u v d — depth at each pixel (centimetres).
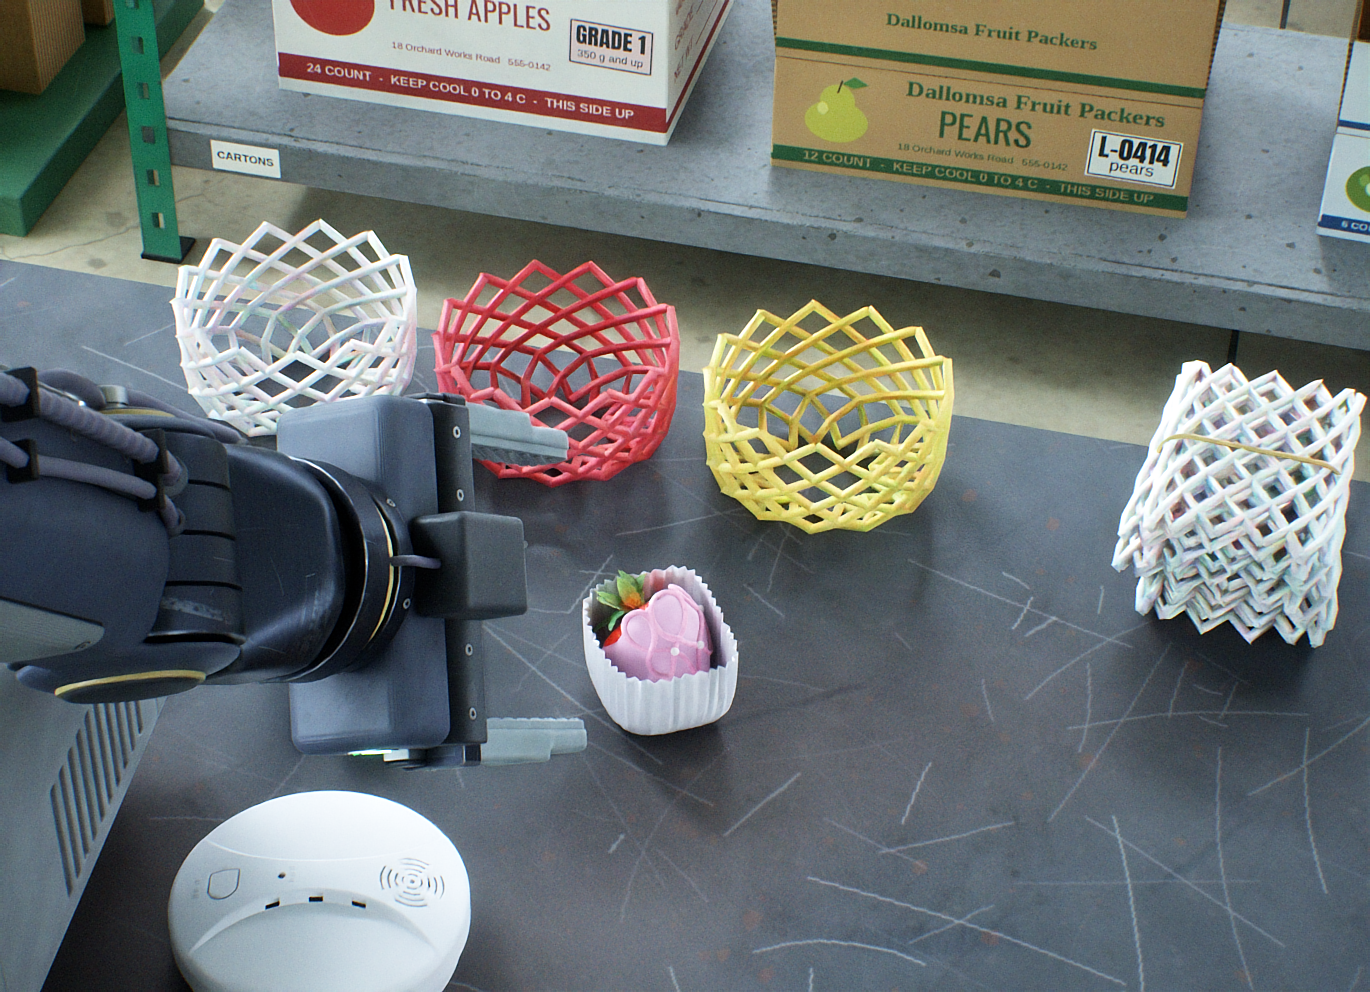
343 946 96.4
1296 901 102.7
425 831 101.2
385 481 87.6
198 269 124.0
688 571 110.7
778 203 263.6
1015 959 100.3
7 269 132.6
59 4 297.7
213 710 109.5
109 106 300.3
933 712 110.2
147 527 72.3
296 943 96.4
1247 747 109.0
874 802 106.3
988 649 113.1
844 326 122.2
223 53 283.2
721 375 120.6
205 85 278.3
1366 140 253.9
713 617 109.5
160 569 73.5
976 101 259.6
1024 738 109.1
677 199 264.0
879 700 110.6
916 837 104.9
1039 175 263.2
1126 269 256.3
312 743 88.3
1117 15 250.3
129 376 126.3
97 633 72.0
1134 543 114.4
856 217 262.0
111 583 71.0
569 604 114.7
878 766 107.8
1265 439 115.5
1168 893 102.9
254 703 109.9
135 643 75.0
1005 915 101.9
